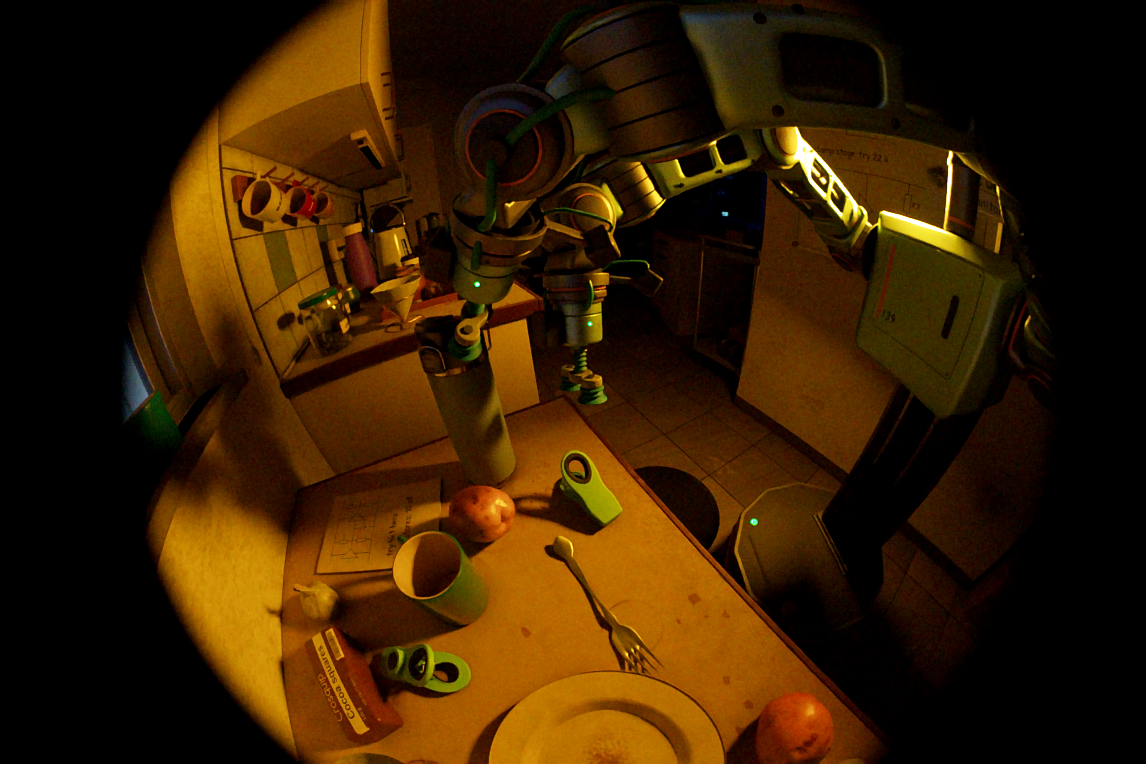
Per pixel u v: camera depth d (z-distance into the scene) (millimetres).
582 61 93
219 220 235
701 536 646
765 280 1326
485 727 181
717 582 310
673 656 245
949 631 445
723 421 1663
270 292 439
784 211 1090
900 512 501
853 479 681
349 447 608
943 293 262
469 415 357
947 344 270
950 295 250
